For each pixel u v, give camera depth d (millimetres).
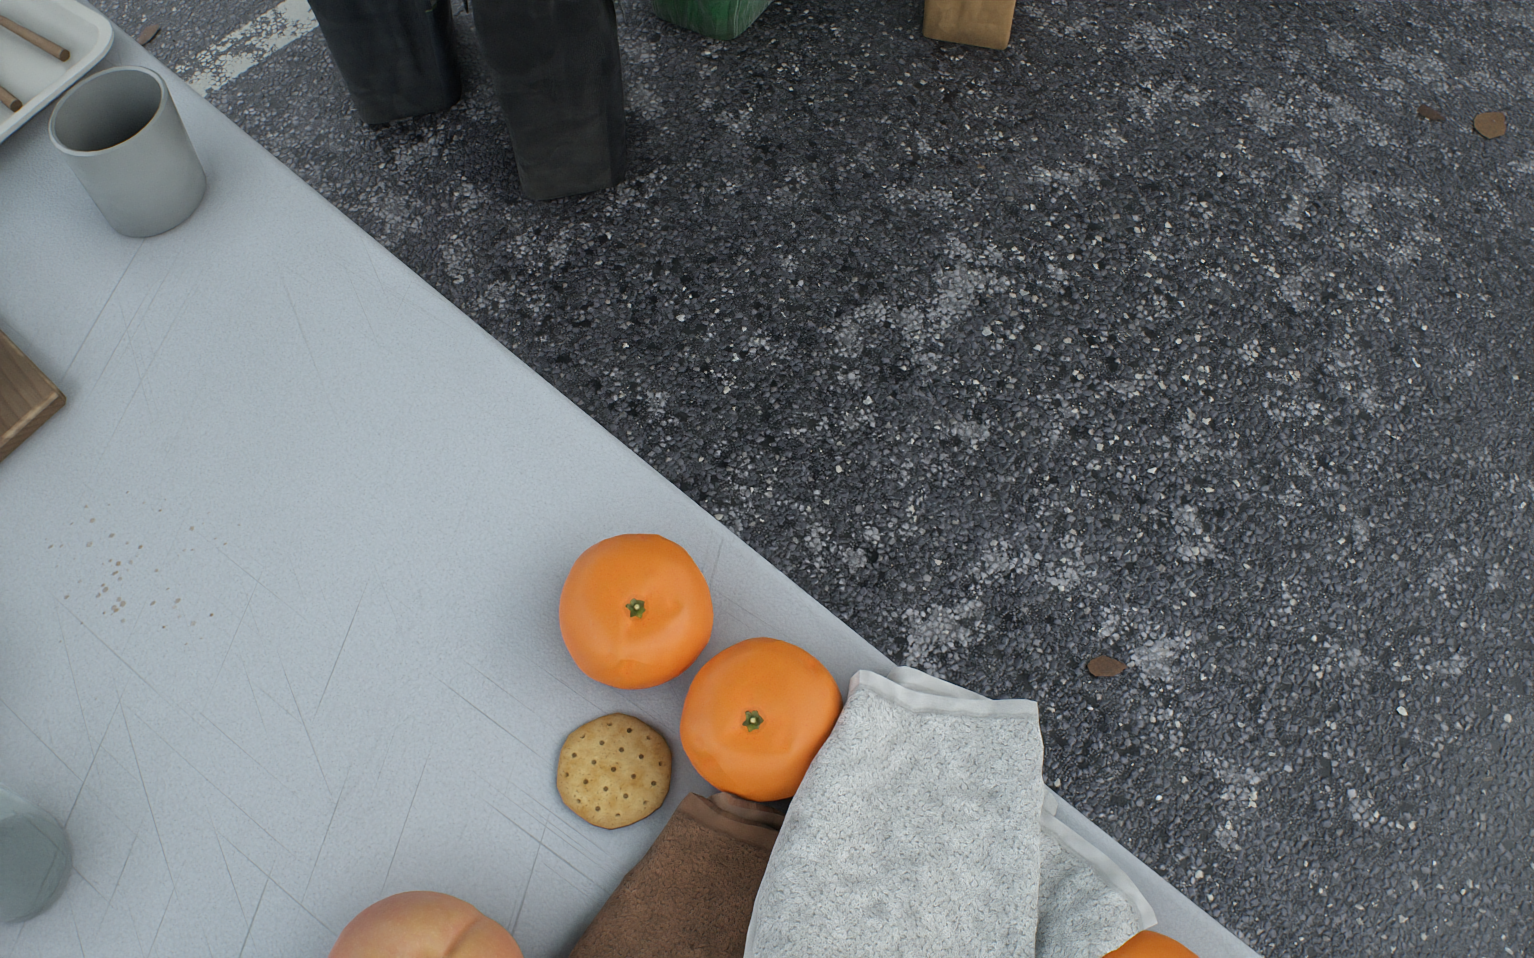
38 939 505
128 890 518
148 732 554
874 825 498
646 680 542
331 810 539
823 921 458
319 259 691
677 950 487
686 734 522
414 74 1693
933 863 492
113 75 669
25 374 637
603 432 637
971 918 484
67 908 513
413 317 671
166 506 613
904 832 500
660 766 546
